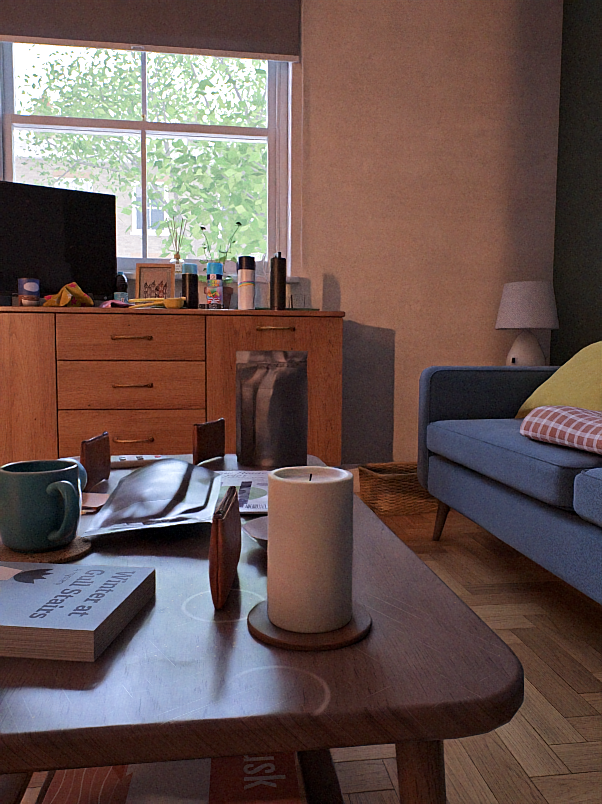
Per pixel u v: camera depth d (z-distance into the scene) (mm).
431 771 460
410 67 2786
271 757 641
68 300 2266
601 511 1108
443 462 1948
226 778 609
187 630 489
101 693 397
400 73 2782
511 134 2872
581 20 2715
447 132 2831
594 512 1129
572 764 976
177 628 492
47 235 2434
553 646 1371
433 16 2782
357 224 2809
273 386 1202
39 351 2245
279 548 475
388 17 2756
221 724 368
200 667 431
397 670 429
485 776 947
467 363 2929
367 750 1007
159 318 2292
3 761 351
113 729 361
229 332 2330
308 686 407
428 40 2787
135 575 544
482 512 1647
